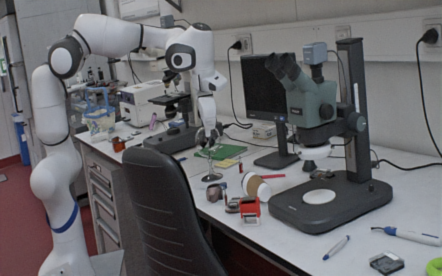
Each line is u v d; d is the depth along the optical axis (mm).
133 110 2983
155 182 1190
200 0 2942
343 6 1923
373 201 1363
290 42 2135
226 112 2903
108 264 1900
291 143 2122
